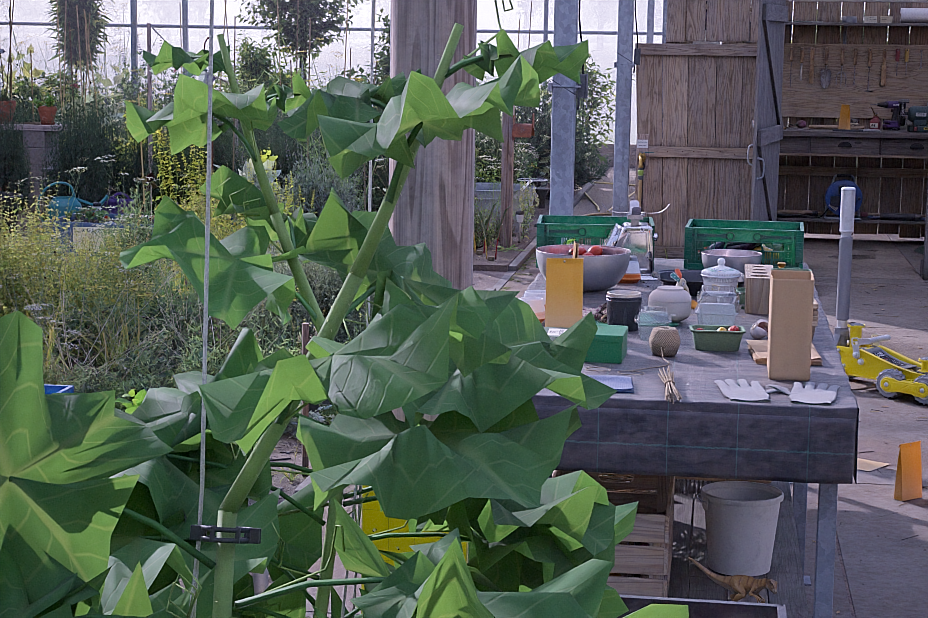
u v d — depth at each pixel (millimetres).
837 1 13390
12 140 14076
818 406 3959
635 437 4013
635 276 5882
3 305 8720
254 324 8276
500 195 13753
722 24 12026
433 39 1650
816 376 4317
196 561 944
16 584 885
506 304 1055
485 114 908
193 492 1312
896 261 13067
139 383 7596
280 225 1369
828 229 14537
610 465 4033
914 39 14226
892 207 14440
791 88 14354
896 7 14210
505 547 1299
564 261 4907
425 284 1014
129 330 8511
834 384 4219
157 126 1286
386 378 816
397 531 1683
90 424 947
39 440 934
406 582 939
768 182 11562
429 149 1665
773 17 11321
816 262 12941
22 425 918
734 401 3988
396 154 907
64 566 882
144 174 14139
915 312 10632
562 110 8071
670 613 836
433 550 1030
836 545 5727
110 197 14675
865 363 8211
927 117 13809
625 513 1416
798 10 14319
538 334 1370
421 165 1668
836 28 14298
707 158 12168
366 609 895
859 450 7034
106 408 958
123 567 1198
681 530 4930
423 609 826
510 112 860
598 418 4019
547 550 1314
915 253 13573
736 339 4630
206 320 948
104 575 880
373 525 1685
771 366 4260
